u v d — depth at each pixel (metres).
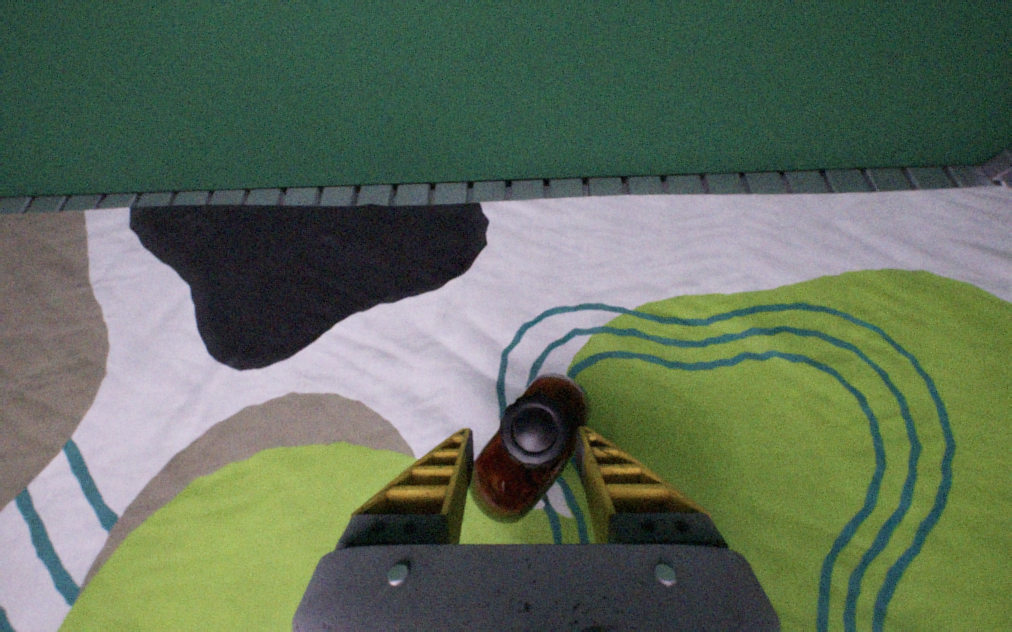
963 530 0.325
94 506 0.361
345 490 0.357
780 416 0.369
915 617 0.302
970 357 0.385
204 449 0.378
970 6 0.326
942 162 0.484
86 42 0.348
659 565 0.103
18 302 0.459
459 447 0.194
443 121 0.426
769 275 0.433
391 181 0.510
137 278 0.466
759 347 0.399
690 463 0.355
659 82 0.386
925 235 0.447
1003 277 0.420
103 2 0.319
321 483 0.361
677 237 0.459
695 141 0.453
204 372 0.412
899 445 0.354
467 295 0.438
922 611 0.303
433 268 0.455
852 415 0.367
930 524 0.328
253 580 0.331
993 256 0.432
